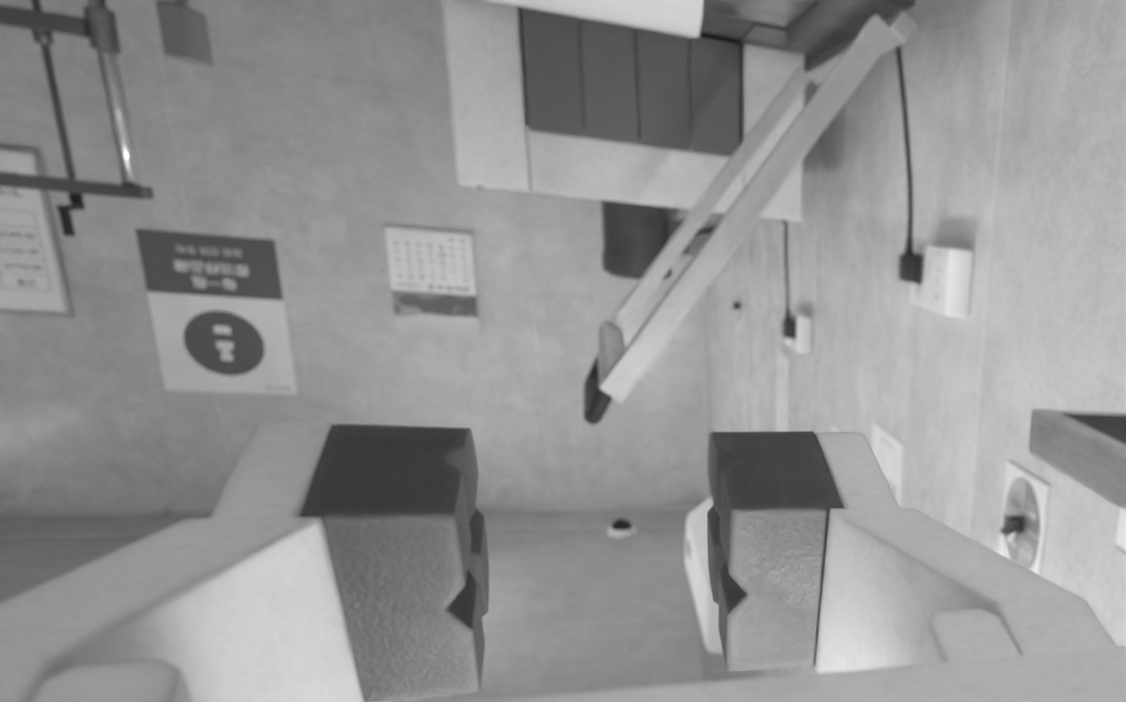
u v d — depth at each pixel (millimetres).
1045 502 1124
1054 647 74
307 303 3974
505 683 2965
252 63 3668
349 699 78
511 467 4473
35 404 3743
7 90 3436
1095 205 991
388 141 3906
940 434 1475
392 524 73
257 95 3704
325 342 4041
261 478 72
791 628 92
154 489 3976
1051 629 75
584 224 4270
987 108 1246
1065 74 1040
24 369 3698
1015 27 1154
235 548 65
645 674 3119
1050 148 1081
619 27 1711
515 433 4433
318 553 71
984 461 1309
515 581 3732
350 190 3909
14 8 2324
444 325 4177
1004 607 76
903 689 55
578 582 3790
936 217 1450
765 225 2899
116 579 60
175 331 3835
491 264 4182
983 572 80
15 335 3656
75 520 3835
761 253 2990
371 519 72
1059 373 1085
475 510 92
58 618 56
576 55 1700
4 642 54
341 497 73
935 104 1433
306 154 3818
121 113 2468
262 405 4026
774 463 90
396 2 3775
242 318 3904
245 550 65
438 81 3906
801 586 89
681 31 1782
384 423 4218
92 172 3592
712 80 1794
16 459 3774
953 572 80
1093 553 1028
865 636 88
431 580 76
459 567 76
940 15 1397
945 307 1321
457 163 1688
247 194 3787
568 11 1710
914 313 1571
